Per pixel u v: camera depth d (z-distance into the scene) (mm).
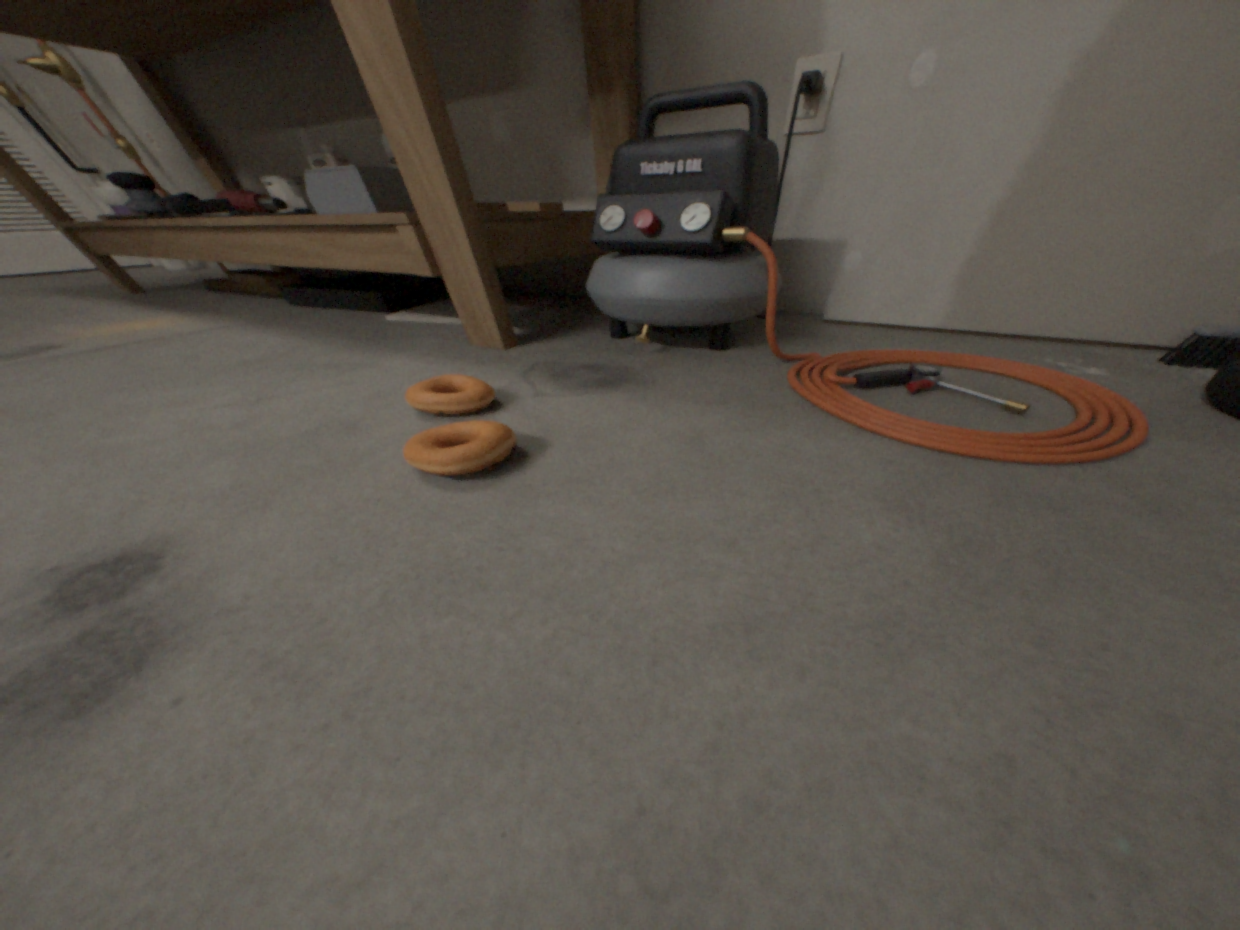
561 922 139
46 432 471
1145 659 215
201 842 158
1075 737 184
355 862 153
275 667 219
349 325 910
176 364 685
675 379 582
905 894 143
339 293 1019
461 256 609
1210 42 449
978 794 167
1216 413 459
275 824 163
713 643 227
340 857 154
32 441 452
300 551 295
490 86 885
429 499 347
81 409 527
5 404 547
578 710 198
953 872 147
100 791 173
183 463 405
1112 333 660
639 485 359
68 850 157
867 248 721
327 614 248
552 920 139
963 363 593
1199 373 566
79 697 207
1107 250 596
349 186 590
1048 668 211
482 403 480
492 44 827
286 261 821
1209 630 228
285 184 1173
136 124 1499
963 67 534
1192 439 410
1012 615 239
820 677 209
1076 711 193
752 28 654
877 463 383
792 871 148
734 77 705
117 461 411
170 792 172
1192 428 430
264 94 1157
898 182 642
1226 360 565
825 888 144
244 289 1343
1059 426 439
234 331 880
